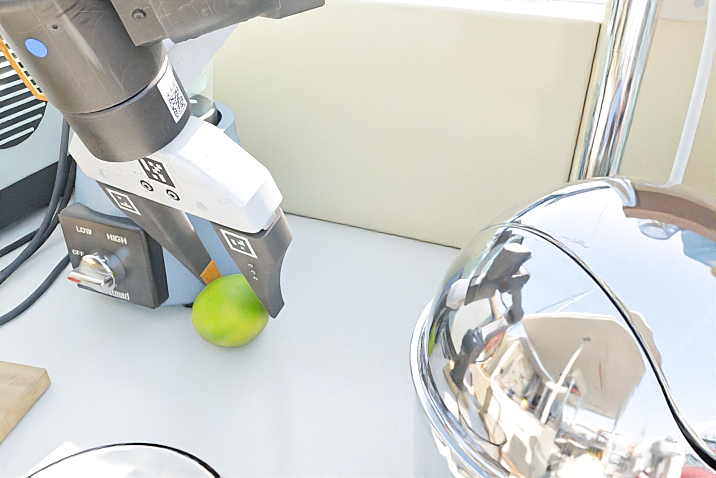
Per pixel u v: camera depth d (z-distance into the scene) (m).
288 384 0.387
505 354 0.159
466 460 0.168
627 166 0.439
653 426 0.140
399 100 0.480
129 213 0.368
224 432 0.353
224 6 0.233
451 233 0.522
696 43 0.385
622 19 0.241
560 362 0.149
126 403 0.371
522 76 0.436
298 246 0.530
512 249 0.172
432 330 0.192
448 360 0.177
